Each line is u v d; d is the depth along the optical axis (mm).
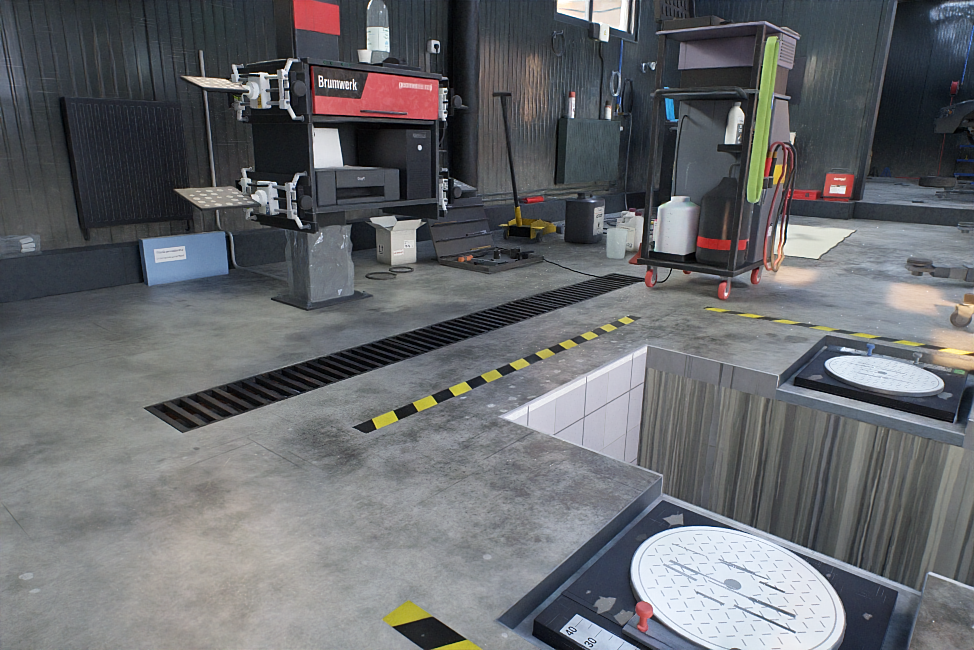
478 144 5346
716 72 3218
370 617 1039
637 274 3790
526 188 5972
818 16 6988
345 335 2518
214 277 3500
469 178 5035
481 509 1349
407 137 2730
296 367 2168
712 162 3370
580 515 1334
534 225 4898
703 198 3210
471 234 4197
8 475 1448
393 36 4460
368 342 2437
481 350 2368
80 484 1416
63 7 2973
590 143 6427
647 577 1148
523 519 1316
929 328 2767
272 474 1473
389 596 1088
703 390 2356
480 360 2261
